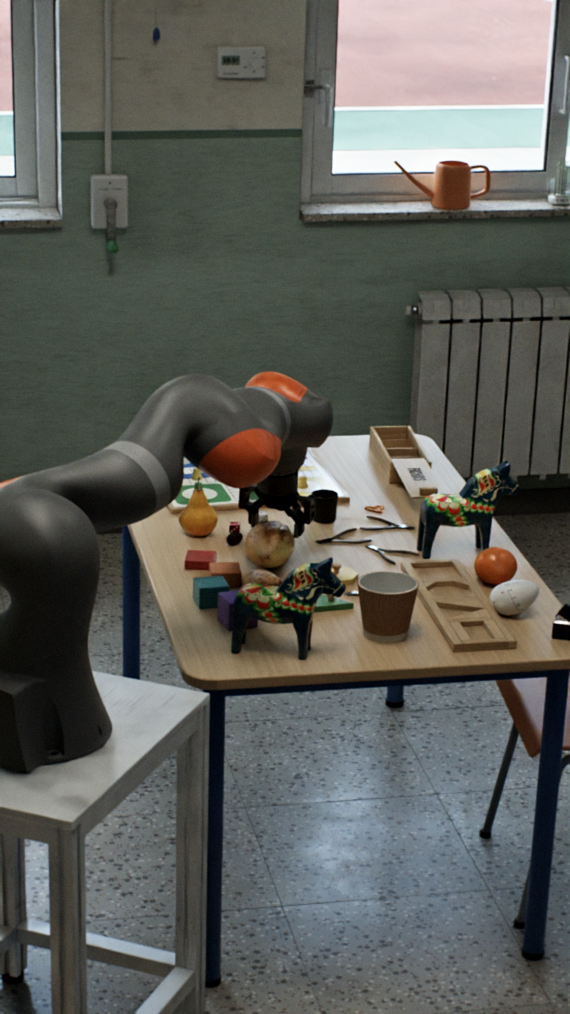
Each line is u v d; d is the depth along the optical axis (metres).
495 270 5.924
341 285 5.861
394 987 4.000
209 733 3.764
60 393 5.844
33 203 5.711
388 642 3.822
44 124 5.629
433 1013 3.926
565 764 4.079
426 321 5.878
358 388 5.996
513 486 4.172
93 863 4.385
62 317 5.756
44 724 3.366
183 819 3.687
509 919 4.226
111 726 3.476
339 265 5.836
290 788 4.695
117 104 5.546
